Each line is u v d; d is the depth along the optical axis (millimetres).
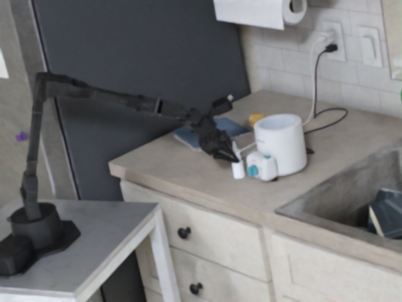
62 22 3100
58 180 3187
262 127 2982
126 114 3300
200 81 3460
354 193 2910
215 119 3402
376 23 3116
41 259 2841
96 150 3254
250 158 2948
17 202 3204
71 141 3192
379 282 2568
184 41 3391
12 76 3112
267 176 2922
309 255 2731
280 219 2745
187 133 3343
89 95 2827
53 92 2774
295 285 2821
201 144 2938
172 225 3153
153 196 3171
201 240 3069
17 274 2770
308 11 3308
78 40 3145
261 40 3521
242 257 2950
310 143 3134
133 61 3282
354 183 2905
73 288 2668
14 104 3166
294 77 3469
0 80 3177
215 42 3470
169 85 3384
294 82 3478
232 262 2995
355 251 2574
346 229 2620
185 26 3382
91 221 2998
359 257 2619
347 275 2660
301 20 3346
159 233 3035
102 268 2766
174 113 2905
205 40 3443
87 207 3087
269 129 3003
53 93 2775
